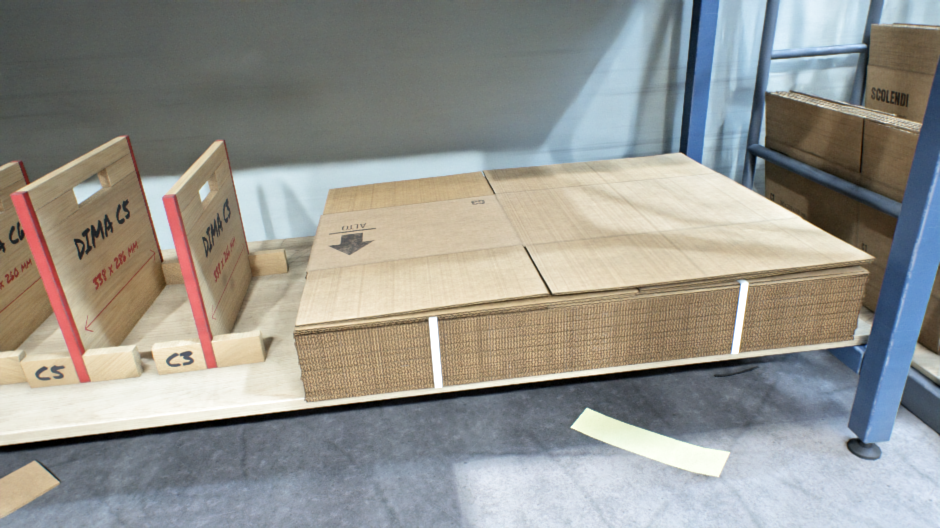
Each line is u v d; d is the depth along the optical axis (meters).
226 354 0.913
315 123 1.331
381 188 1.282
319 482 0.944
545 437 1.008
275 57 1.269
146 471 0.989
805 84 1.426
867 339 0.913
